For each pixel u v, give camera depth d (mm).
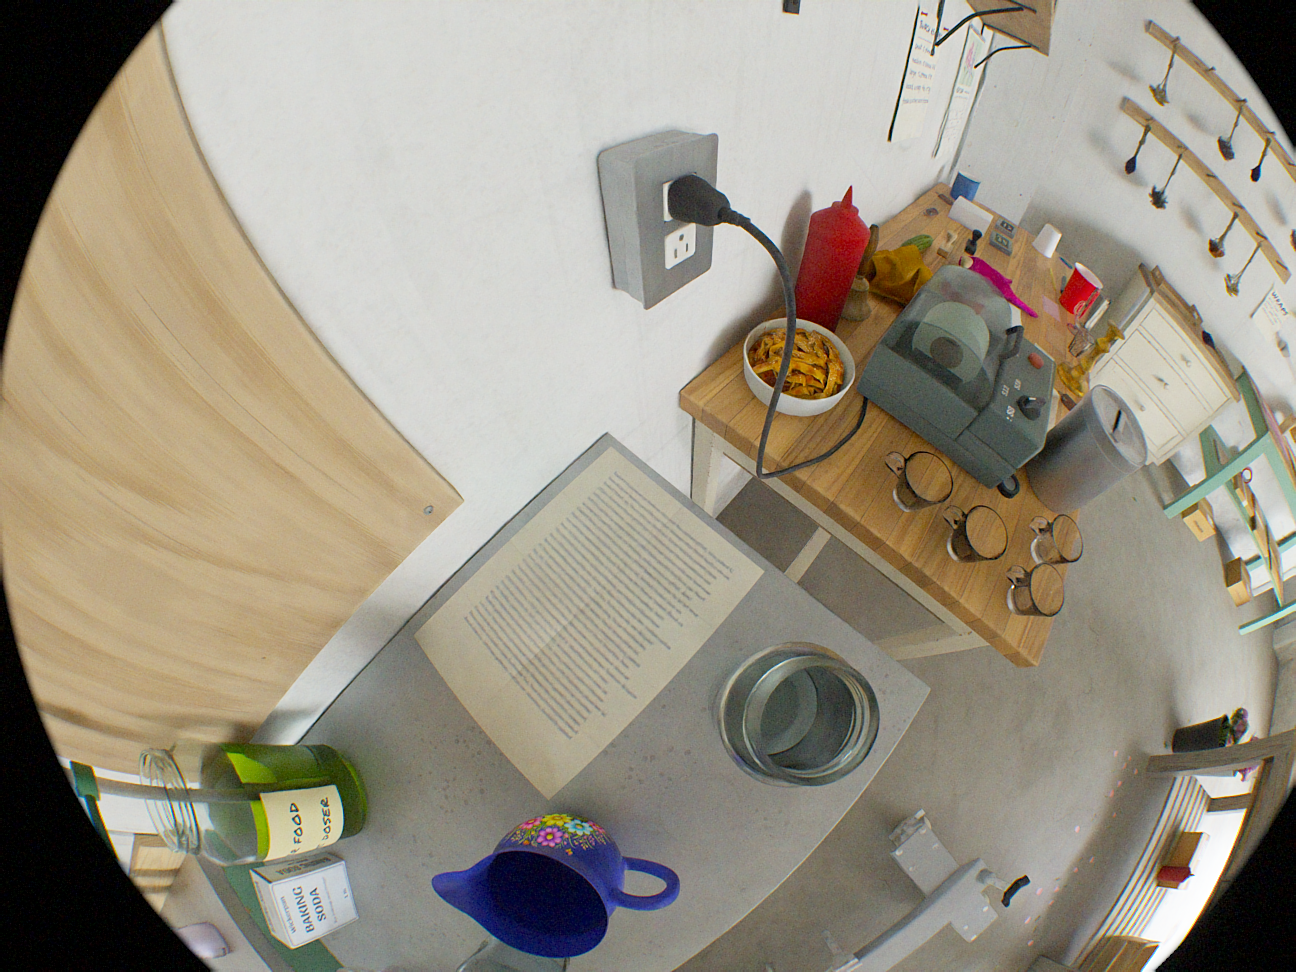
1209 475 886
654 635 347
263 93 51
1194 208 550
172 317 65
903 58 361
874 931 589
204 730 122
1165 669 828
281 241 105
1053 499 421
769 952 589
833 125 379
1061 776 749
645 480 422
